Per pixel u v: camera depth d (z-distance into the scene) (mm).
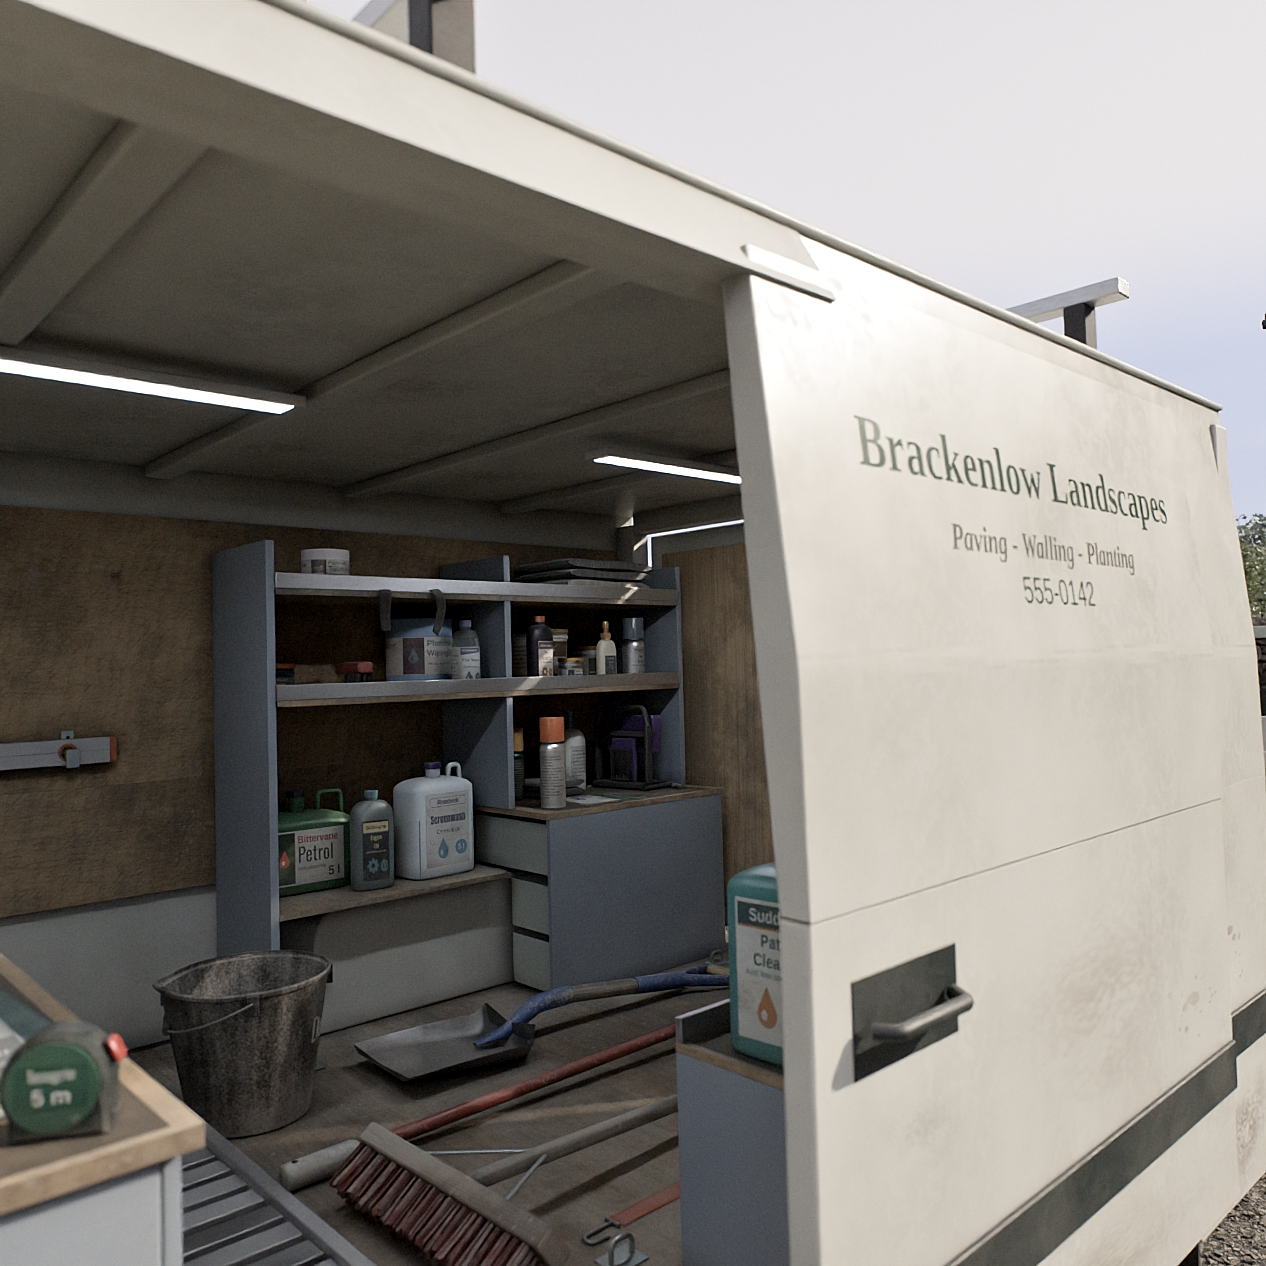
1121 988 1459
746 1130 1338
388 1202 1521
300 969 2112
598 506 3169
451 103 844
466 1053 2216
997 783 1244
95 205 1003
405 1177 1542
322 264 1238
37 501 2248
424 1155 1551
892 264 1301
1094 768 1429
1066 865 1359
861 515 1111
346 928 2436
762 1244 1318
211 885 2512
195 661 2471
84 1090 724
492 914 2718
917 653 1143
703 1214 1394
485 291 1340
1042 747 1328
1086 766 1412
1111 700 1481
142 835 2386
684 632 3265
